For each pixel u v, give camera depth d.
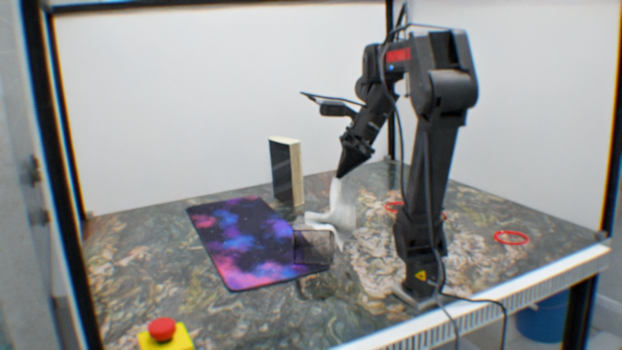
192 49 1.365
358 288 0.907
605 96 0.999
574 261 0.952
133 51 1.294
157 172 1.396
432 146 0.732
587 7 0.998
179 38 1.342
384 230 1.157
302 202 1.356
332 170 1.657
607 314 1.830
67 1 1.882
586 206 1.085
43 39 0.477
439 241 0.845
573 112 1.078
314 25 1.515
